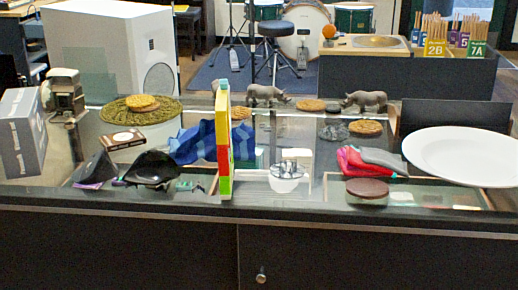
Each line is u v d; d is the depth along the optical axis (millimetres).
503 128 1191
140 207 980
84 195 1003
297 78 4697
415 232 937
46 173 1475
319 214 943
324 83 2628
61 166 1561
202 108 1495
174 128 1847
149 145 1745
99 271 1094
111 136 1200
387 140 2724
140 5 1734
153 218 1019
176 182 1527
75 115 1308
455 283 983
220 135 911
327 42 2591
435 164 1080
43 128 1156
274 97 1396
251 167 1414
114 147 1160
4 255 1104
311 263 1000
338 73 2598
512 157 1074
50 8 1701
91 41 1659
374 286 1007
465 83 2549
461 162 1088
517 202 2747
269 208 957
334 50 2550
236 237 1017
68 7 1704
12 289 1144
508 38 5543
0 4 3524
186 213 975
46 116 1416
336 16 4668
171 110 1366
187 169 1570
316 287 1024
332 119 2707
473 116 1187
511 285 971
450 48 2655
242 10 5749
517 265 951
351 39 2740
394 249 965
